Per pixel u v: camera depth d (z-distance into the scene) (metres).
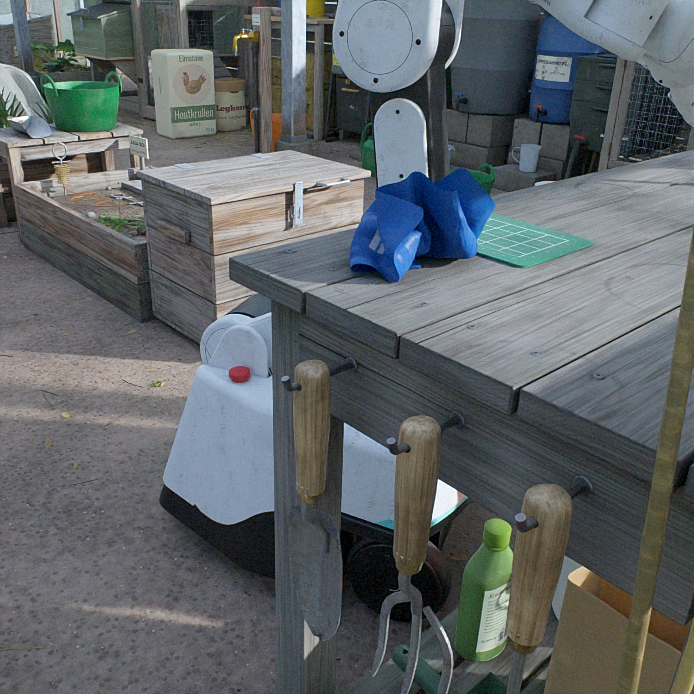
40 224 2.962
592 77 3.920
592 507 0.496
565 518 0.456
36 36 7.662
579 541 0.513
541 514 0.455
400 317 0.593
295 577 0.753
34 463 1.757
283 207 2.203
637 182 1.072
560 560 0.472
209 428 1.389
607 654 0.825
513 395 0.497
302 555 0.738
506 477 0.548
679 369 0.366
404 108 1.152
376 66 1.108
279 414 0.777
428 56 1.084
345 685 1.220
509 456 0.540
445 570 1.275
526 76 4.519
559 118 4.300
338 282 0.668
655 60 0.789
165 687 1.205
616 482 0.477
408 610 1.311
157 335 2.424
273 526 1.328
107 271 2.599
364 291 0.643
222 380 1.368
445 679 0.627
